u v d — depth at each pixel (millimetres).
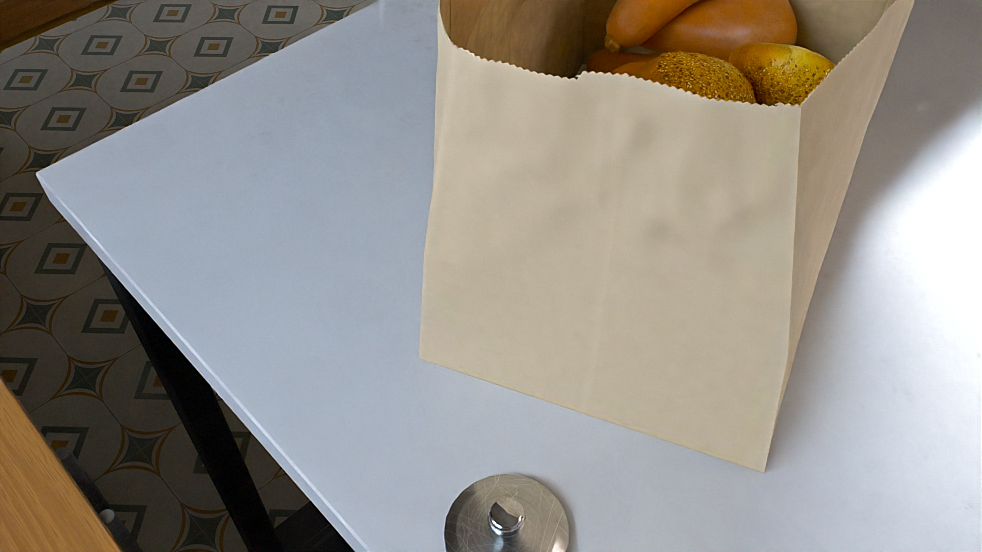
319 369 569
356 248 633
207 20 2362
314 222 650
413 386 560
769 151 363
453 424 542
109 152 699
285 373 567
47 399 1623
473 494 505
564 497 512
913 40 781
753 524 500
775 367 452
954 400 550
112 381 1647
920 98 731
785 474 519
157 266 624
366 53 776
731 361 461
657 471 521
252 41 2302
